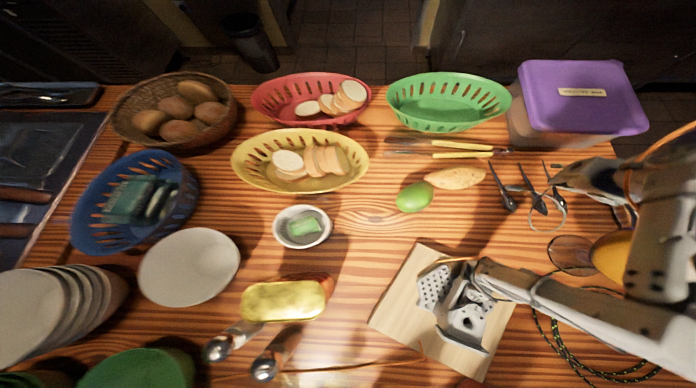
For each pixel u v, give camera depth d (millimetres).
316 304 256
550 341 301
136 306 331
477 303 251
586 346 297
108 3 1226
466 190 388
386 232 363
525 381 285
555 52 1208
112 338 316
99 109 483
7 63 1371
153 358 300
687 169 137
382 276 338
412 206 326
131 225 377
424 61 1738
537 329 306
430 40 1563
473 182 361
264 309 256
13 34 1163
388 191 391
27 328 273
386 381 289
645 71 1306
